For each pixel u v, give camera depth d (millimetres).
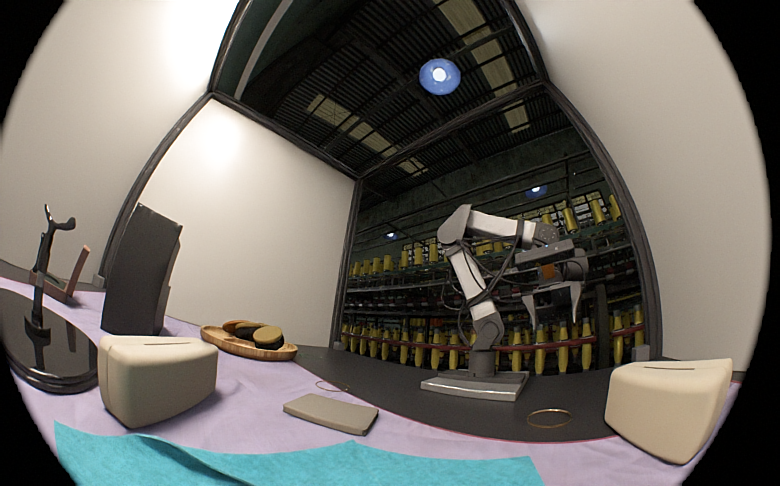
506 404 229
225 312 629
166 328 324
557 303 299
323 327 917
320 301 945
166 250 239
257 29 978
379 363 644
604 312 737
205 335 366
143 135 349
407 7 3779
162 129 458
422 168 12108
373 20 4242
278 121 8101
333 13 2860
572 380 244
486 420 188
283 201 929
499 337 362
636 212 249
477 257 1537
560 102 469
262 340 424
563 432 99
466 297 454
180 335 331
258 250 793
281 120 8074
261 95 2159
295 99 7134
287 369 387
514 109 7259
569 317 2418
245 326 459
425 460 114
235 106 774
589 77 239
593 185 6003
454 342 1465
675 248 110
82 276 167
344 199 1214
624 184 284
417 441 153
